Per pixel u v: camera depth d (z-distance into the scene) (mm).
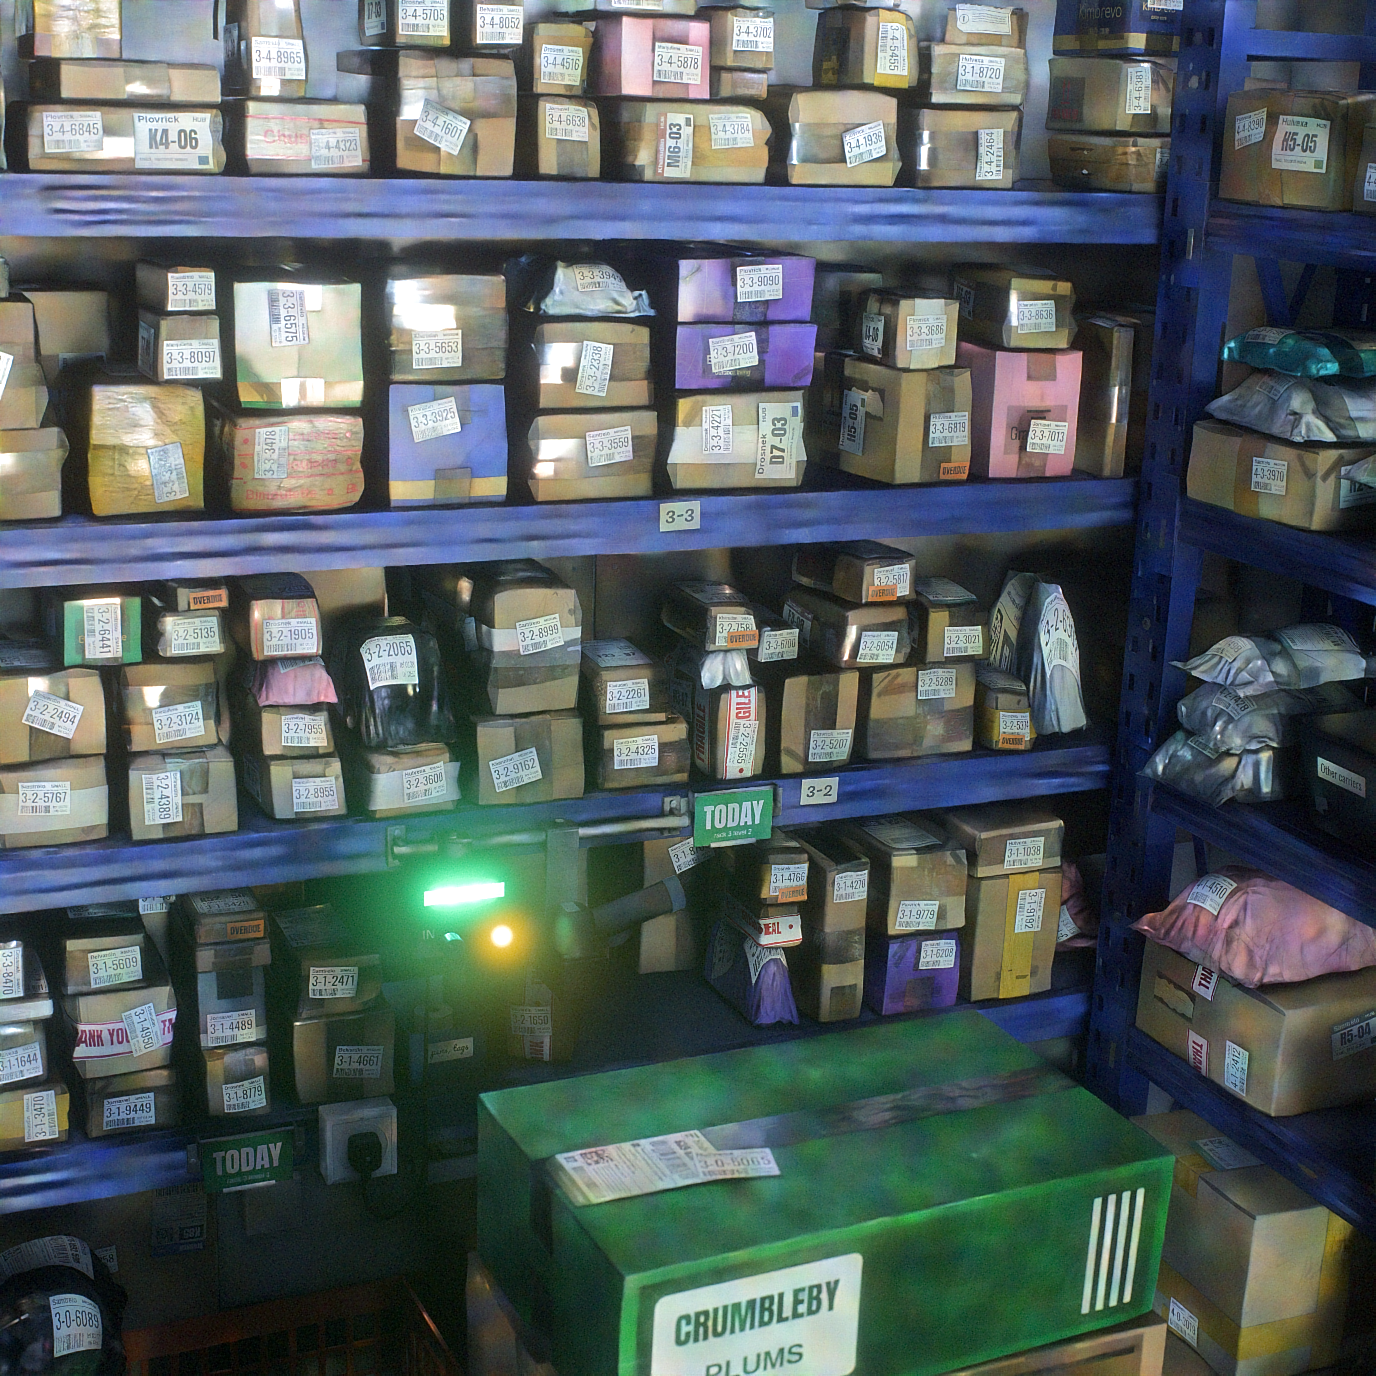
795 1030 2713
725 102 2530
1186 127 2508
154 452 2200
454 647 2501
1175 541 2594
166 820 2283
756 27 2331
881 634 2574
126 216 2094
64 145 2073
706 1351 1459
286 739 2329
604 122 2368
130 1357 2743
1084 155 2639
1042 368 2609
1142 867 2714
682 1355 1451
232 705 2535
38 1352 2433
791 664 2604
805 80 2852
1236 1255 2535
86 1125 2365
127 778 2263
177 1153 2381
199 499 2247
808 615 2611
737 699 2539
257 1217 2938
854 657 2578
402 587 2666
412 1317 2852
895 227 2445
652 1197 1516
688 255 2411
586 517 2382
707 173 2340
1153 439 2618
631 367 2382
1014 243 3044
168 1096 2381
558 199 2271
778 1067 1728
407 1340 2897
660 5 2245
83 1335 2454
